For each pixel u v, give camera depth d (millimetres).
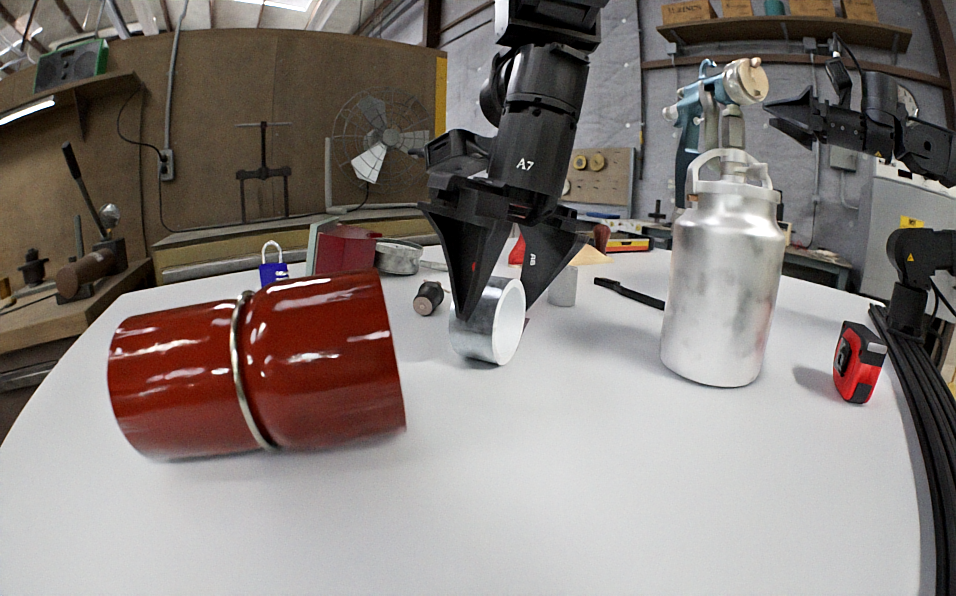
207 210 1026
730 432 182
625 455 175
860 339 177
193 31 769
